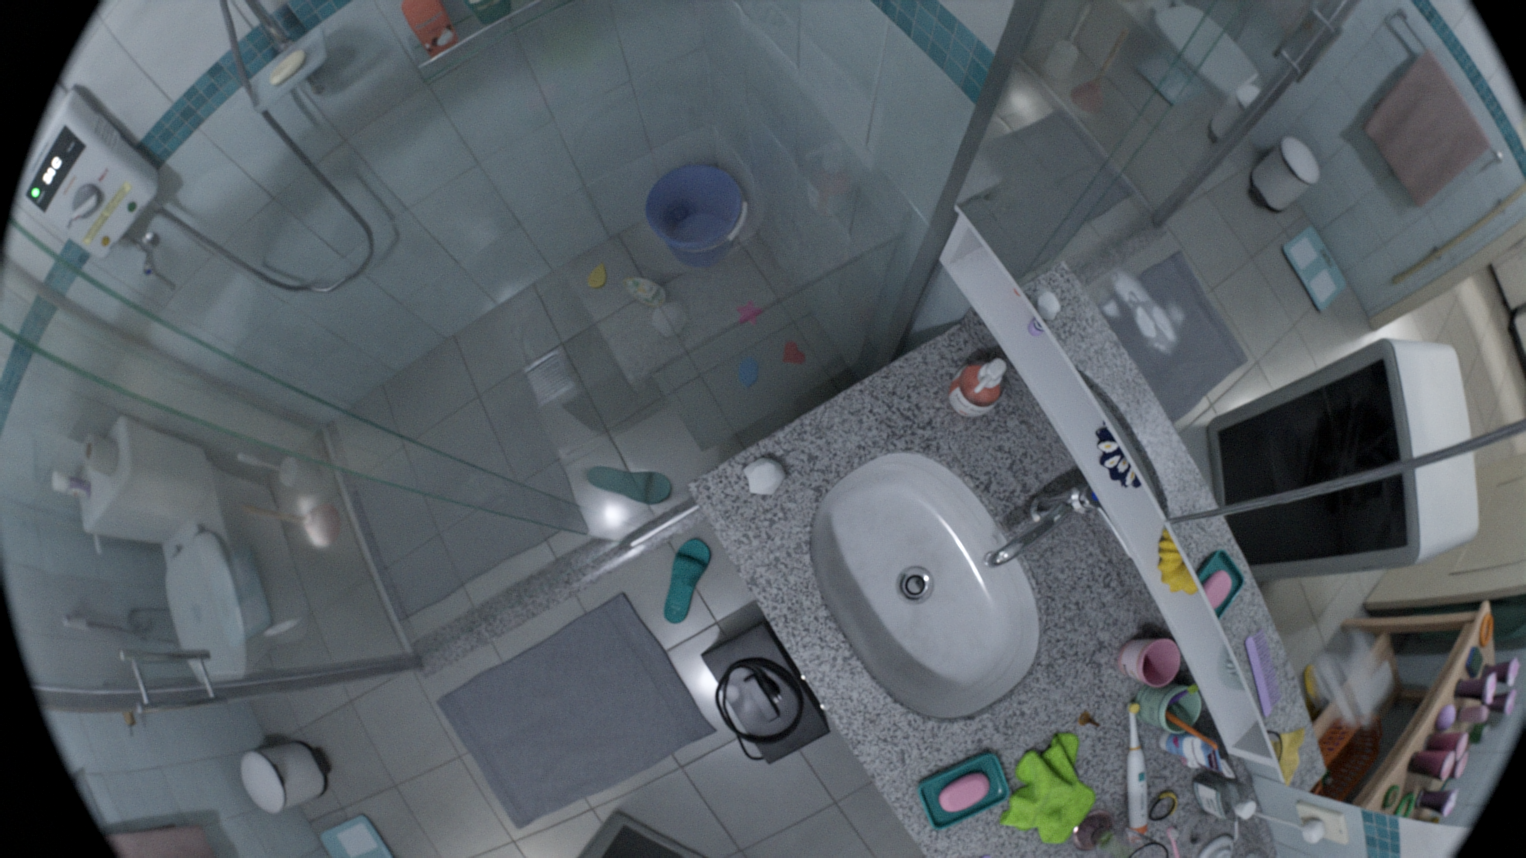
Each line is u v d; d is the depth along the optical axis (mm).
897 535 1082
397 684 1632
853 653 888
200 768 1139
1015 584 985
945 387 977
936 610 1053
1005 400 973
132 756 854
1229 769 712
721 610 1708
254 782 1248
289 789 1321
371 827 1485
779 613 901
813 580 912
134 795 760
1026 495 939
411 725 1604
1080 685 871
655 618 1701
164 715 1109
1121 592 903
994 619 1038
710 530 1757
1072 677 874
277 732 1562
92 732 719
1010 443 958
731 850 1544
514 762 1586
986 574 1052
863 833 1557
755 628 1413
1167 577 606
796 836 1555
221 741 1316
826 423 964
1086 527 928
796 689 1364
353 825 1480
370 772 1556
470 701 1624
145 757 913
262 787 1249
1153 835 802
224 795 1172
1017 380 926
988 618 1043
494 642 1675
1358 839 472
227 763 1281
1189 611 613
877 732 860
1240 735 574
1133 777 806
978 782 813
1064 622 895
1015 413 968
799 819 1568
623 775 1583
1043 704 866
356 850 1456
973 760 829
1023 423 965
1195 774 825
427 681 1640
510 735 1605
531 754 1593
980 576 1058
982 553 1049
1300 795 618
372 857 1455
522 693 1637
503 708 1624
